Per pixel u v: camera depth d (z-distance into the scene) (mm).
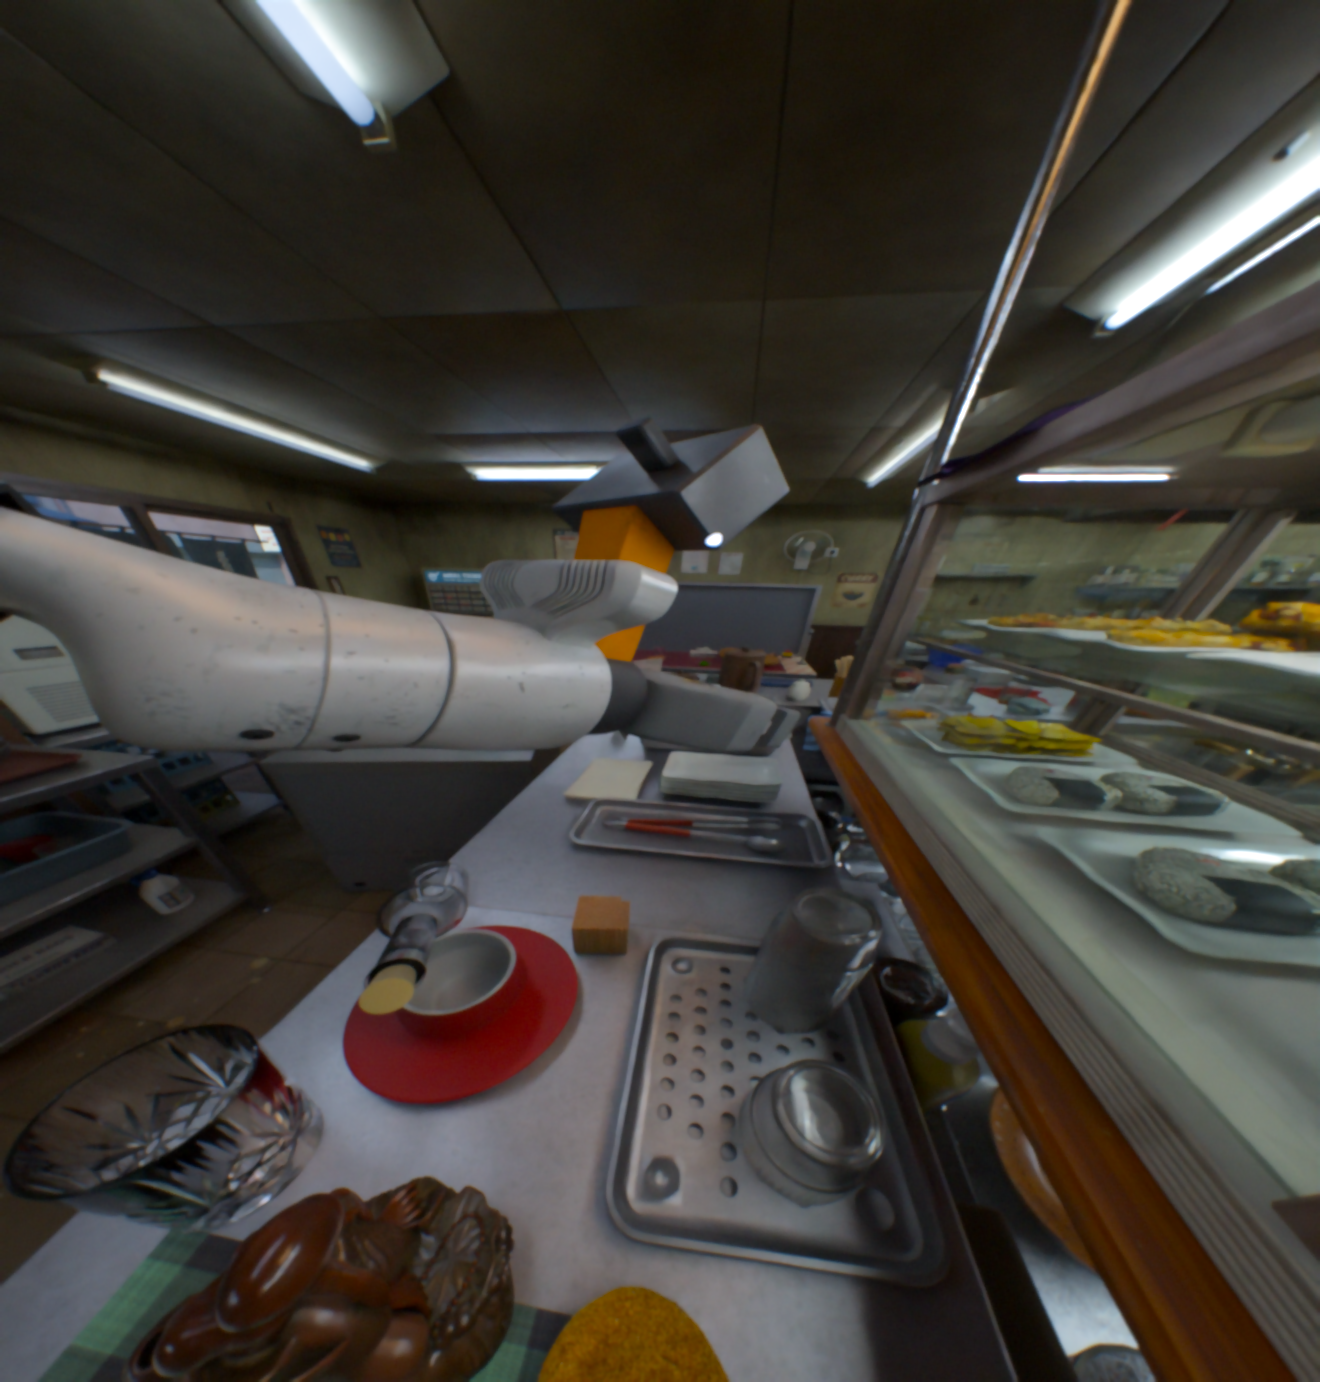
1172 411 216
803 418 1699
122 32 544
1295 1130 147
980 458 363
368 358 1329
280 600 98
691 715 176
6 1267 625
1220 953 208
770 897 471
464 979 347
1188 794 350
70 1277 205
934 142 649
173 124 653
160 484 2291
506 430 1920
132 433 2102
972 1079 321
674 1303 192
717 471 132
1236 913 227
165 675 83
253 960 1137
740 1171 244
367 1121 267
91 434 2025
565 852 540
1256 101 584
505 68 570
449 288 1002
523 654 132
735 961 382
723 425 1794
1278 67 547
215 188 759
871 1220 228
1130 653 278
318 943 1195
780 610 3169
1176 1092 158
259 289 1023
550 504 3617
